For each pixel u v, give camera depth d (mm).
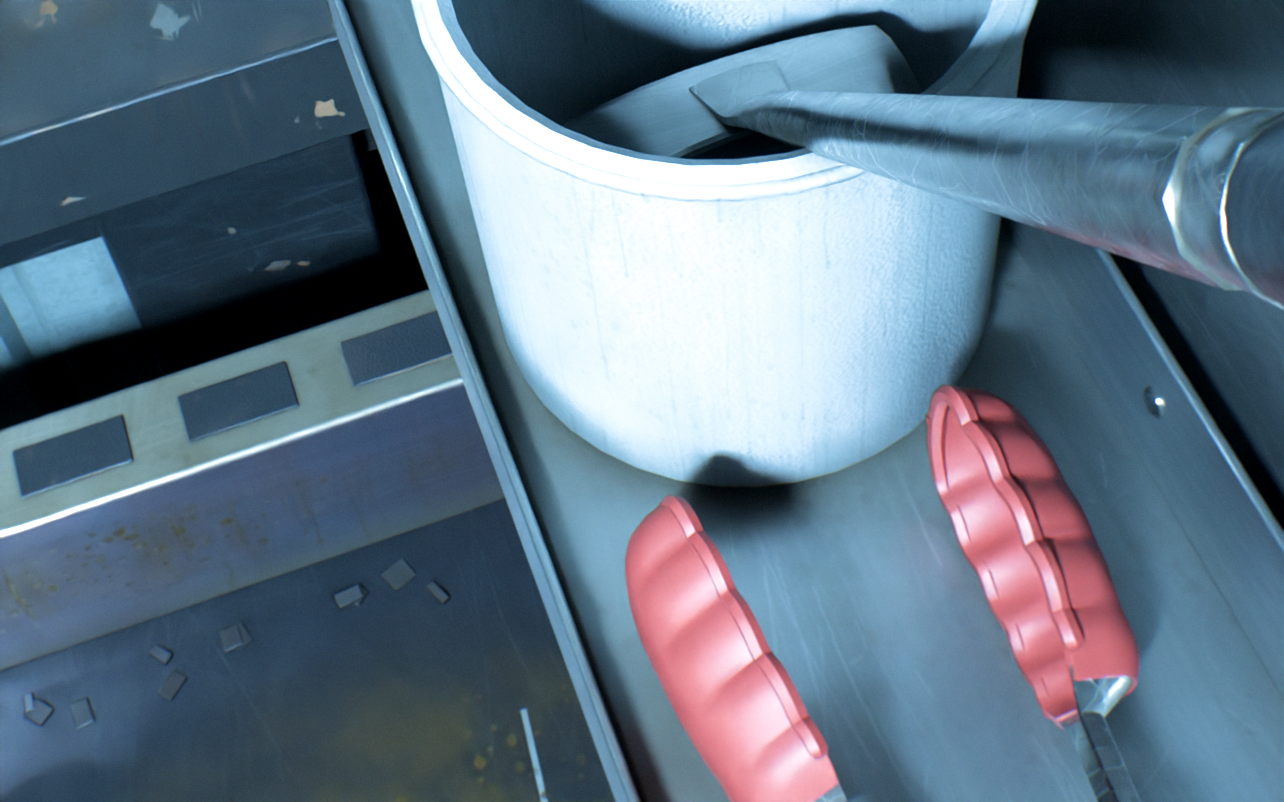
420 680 804
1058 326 603
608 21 620
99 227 1162
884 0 601
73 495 770
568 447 595
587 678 537
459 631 815
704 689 499
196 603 834
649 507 581
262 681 810
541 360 574
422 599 825
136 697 812
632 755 538
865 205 487
